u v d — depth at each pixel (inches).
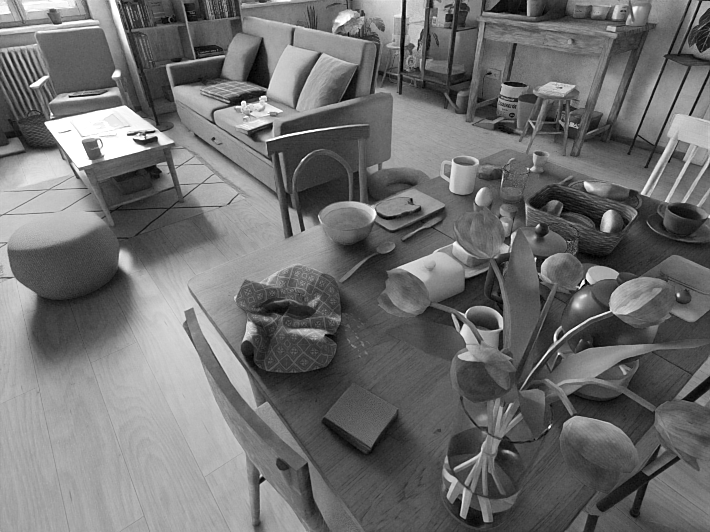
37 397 65.08
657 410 14.08
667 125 126.52
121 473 55.36
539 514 22.94
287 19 196.78
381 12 198.53
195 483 54.10
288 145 58.29
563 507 23.19
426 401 28.71
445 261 37.27
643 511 50.20
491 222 16.42
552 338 32.90
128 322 77.59
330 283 36.61
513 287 18.63
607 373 29.97
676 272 38.15
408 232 45.25
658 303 14.93
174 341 73.59
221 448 57.77
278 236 99.06
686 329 33.30
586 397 28.42
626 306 15.43
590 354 16.19
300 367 30.78
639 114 131.18
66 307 81.26
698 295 36.13
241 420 24.20
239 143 114.70
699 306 35.07
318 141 59.89
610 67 132.52
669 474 53.54
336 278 39.39
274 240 97.77
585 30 113.54
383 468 25.14
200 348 27.73
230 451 57.40
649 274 38.50
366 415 27.08
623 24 110.65
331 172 108.43
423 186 53.54
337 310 35.53
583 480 12.32
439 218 47.07
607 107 137.58
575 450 13.00
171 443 58.53
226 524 50.19
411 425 27.32
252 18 141.69
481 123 151.33
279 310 33.30
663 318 15.65
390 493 24.00
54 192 119.39
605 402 28.31
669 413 13.78
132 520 50.79
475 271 39.06
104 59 146.09
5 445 58.90
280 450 22.03
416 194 51.09
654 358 31.12
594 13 125.15
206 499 52.51
